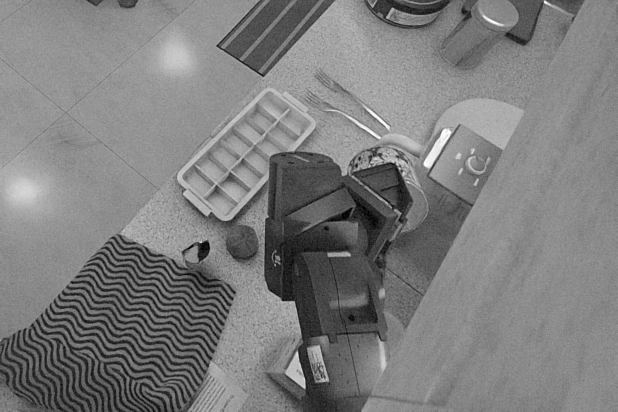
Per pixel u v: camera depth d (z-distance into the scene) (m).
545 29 1.072
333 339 0.321
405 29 1.052
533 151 0.274
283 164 0.413
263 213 0.824
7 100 1.957
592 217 0.192
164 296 0.747
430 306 0.255
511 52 1.033
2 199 1.747
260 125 0.907
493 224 0.254
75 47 2.110
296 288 0.386
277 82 0.964
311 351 0.324
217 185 0.815
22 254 1.652
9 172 1.801
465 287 0.233
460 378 0.198
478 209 0.290
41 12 2.201
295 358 0.587
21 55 2.074
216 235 0.801
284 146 0.859
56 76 2.028
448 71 0.999
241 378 0.697
